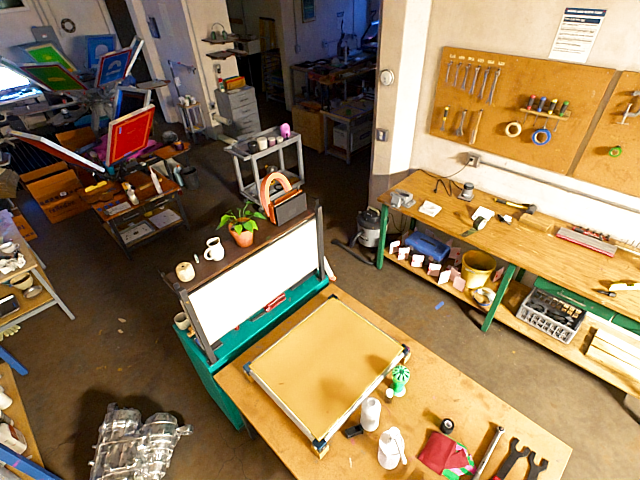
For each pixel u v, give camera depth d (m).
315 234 2.115
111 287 3.659
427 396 1.778
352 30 7.512
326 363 1.841
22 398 2.773
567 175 2.571
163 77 6.568
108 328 3.257
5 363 2.792
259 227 1.929
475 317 3.169
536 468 1.513
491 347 2.932
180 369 2.905
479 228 2.690
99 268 3.890
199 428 2.539
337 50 7.202
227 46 5.747
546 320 2.712
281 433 1.674
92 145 3.888
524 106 2.516
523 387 2.663
